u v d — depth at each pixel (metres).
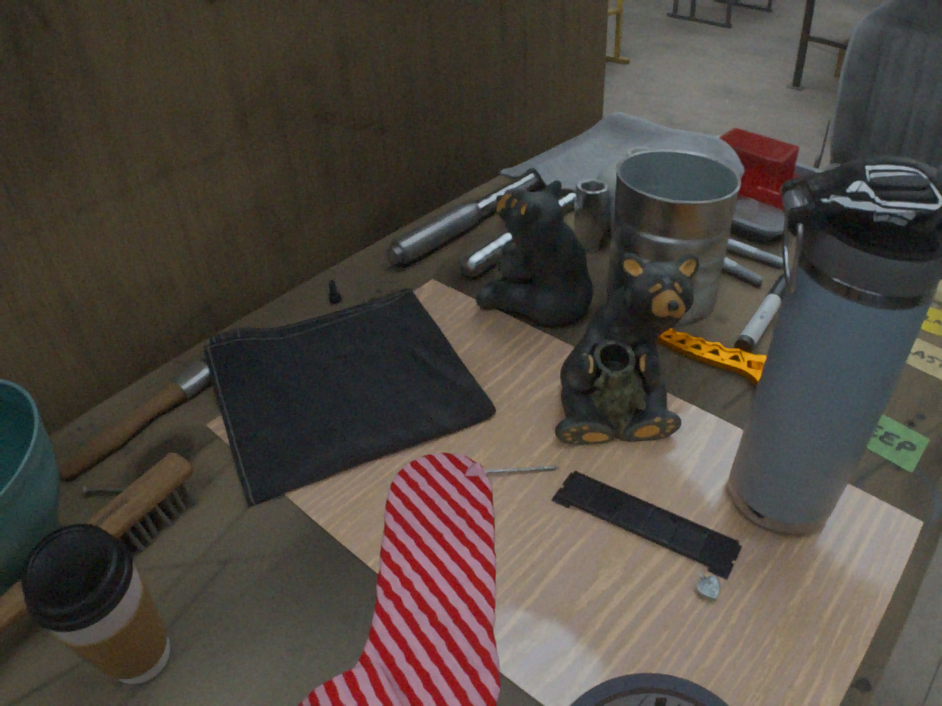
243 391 0.589
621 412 0.515
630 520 0.470
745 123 3.057
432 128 0.811
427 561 0.453
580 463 0.514
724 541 0.450
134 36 0.503
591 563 0.447
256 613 0.431
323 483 0.512
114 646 0.346
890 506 0.460
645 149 0.718
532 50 0.882
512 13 0.822
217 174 0.624
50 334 0.561
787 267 0.369
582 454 0.521
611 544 0.458
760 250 0.710
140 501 0.458
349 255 0.802
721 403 0.556
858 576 0.419
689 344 0.606
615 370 0.520
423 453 0.531
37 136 0.481
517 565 0.450
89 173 0.528
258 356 0.617
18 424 0.480
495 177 0.944
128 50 0.505
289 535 0.479
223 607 0.435
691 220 0.563
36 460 0.411
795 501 0.420
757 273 0.698
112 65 0.501
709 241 0.581
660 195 0.664
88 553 0.345
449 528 0.473
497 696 0.380
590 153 0.895
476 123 0.866
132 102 0.529
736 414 0.545
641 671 0.386
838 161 2.187
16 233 0.501
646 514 0.473
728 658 0.387
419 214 0.861
